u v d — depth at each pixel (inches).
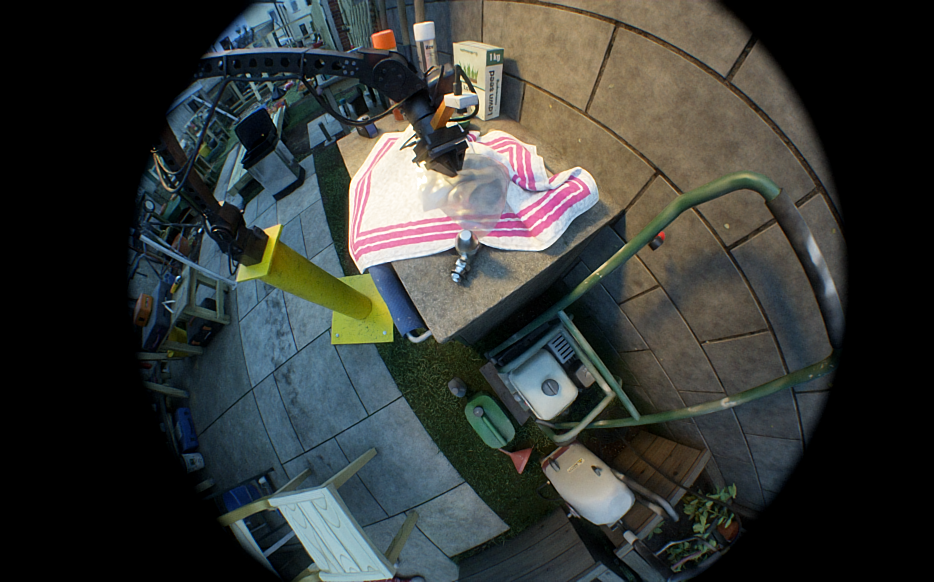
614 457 33.18
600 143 16.39
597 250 25.68
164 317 18.50
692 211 12.33
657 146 12.00
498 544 25.34
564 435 20.84
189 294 25.31
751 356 10.74
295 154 66.90
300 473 25.89
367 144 21.21
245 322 39.97
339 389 37.05
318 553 11.33
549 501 30.01
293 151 68.06
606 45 9.29
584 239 16.91
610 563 15.65
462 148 13.35
